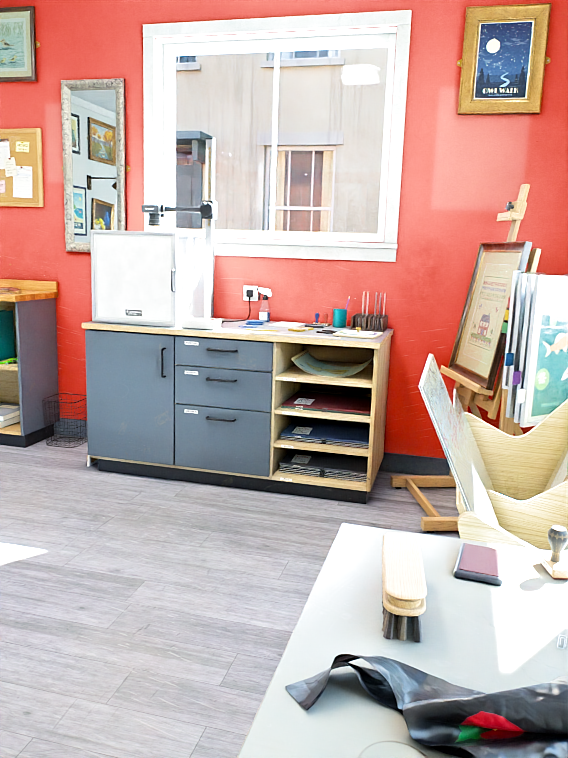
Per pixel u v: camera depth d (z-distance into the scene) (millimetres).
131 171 3747
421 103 3299
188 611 2189
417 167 3356
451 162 3311
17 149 3887
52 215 3920
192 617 2154
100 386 3354
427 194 3366
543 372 1954
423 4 3219
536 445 1814
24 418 3796
